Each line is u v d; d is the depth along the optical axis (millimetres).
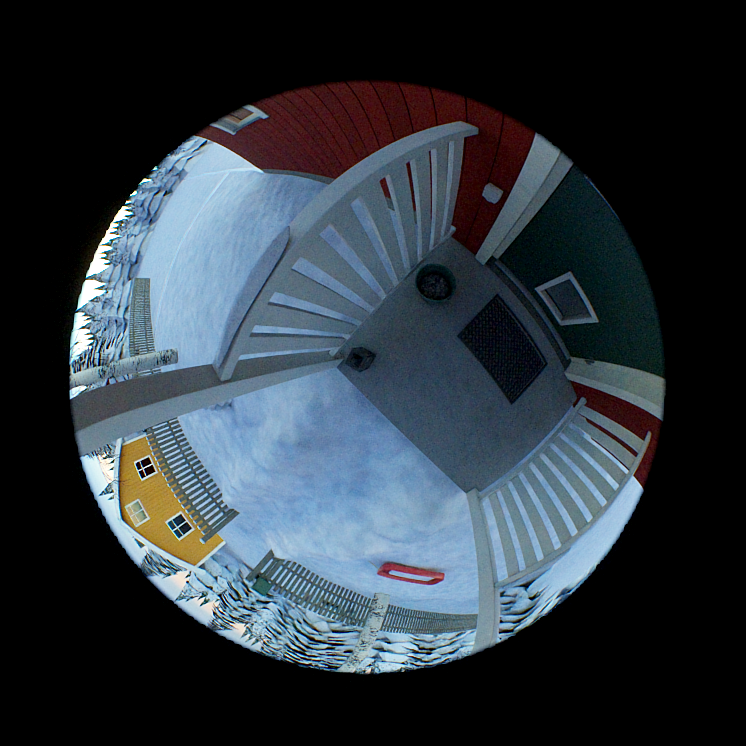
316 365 947
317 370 1024
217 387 401
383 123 223
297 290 448
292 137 414
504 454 1075
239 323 345
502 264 872
